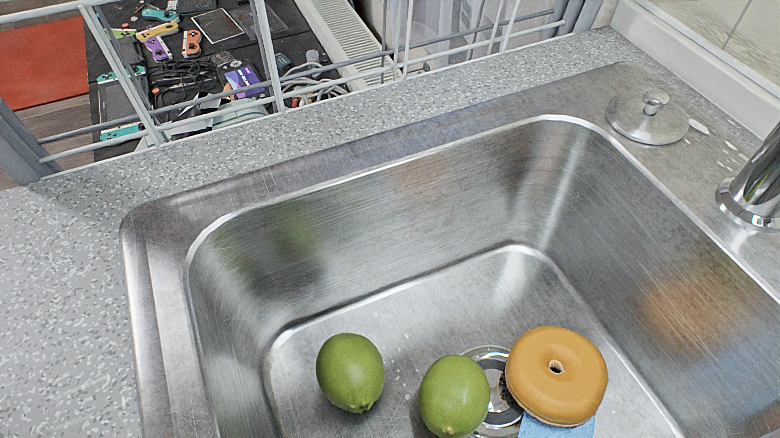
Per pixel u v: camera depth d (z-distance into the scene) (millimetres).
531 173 481
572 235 498
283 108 440
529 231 538
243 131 428
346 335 437
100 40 324
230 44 1251
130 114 1061
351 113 441
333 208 406
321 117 438
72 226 364
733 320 354
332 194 395
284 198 379
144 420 273
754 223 349
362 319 502
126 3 1387
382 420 440
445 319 501
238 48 1240
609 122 425
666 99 405
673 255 388
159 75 1171
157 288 327
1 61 1992
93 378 292
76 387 288
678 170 390
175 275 333
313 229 414
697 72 451
